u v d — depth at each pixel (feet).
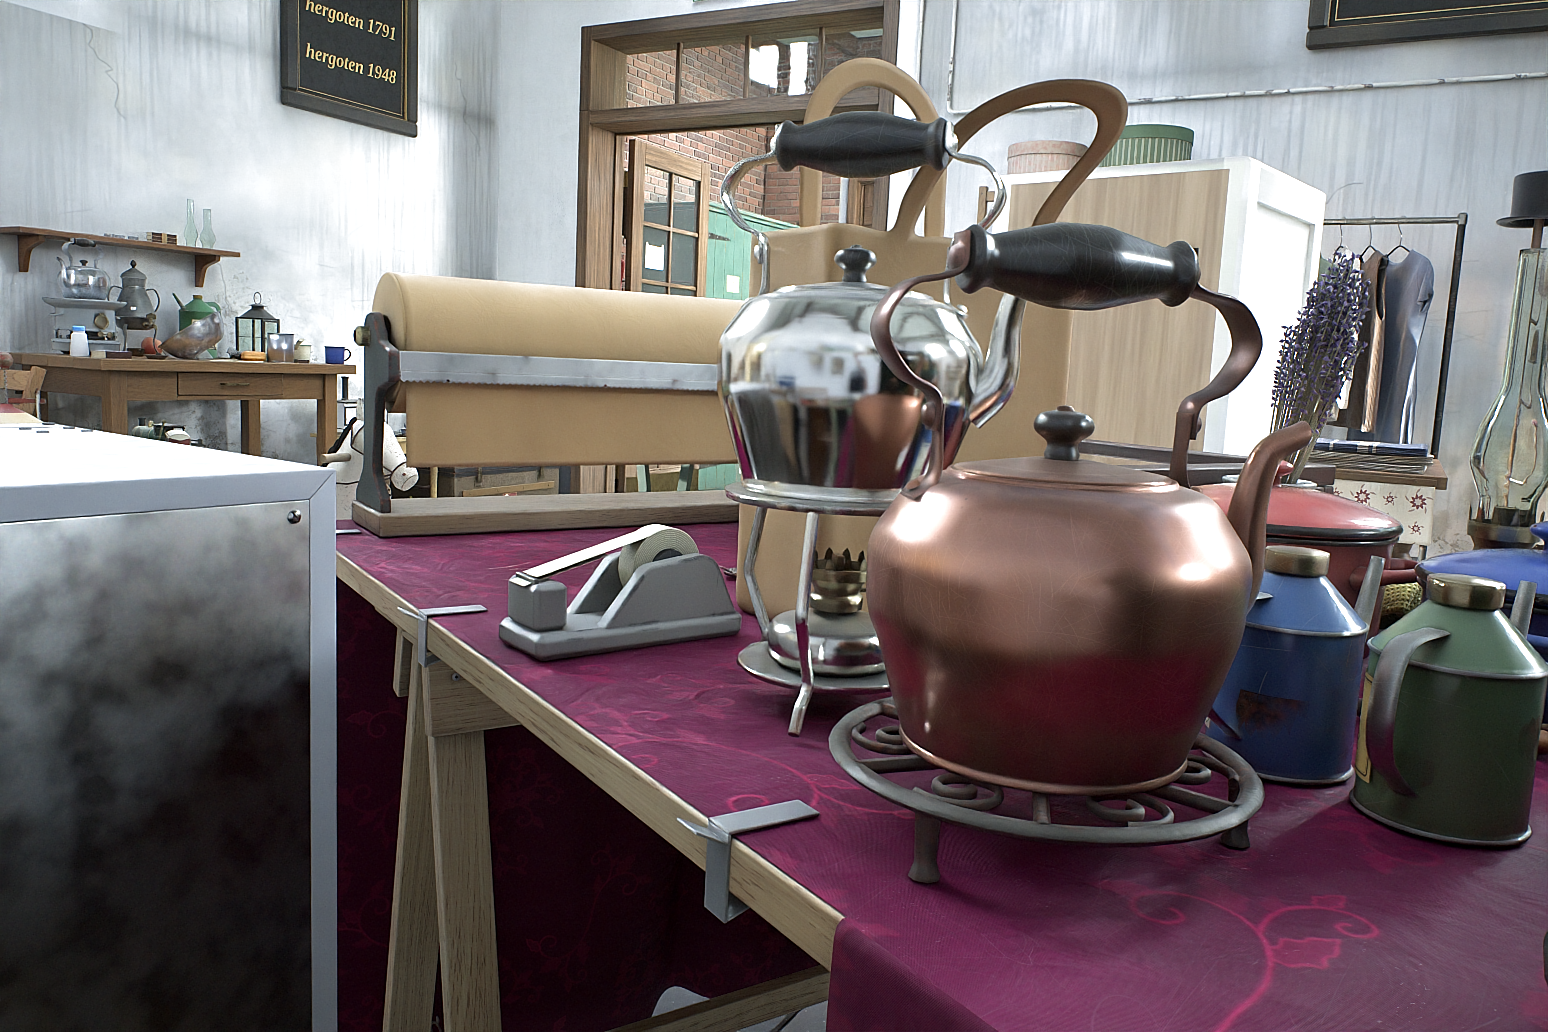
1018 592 1.270
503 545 3.489
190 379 14.100
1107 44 15.839
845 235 2.365
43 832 2.132
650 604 2.327
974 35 16.724
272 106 16.974
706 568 2.404
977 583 1.292
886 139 1.852
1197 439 6.103
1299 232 6.612
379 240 18.973
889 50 17.331
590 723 1.853
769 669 1.960
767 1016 4.812
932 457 1.443
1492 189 13.842
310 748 2.568
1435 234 14.167
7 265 14.004
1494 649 1.503
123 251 15.241
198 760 2.358
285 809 2.532
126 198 15.204
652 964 4.840
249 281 16.934
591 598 2.394
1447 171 14.048
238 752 2.427
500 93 21.064
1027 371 2.718
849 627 1.941
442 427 3.529
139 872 2.286
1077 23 16.008
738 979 5.075
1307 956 1.207
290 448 17.858
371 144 18.630
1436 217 13.466
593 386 3.750
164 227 15.705
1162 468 3.041
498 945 4.466
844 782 1.646
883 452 1.788
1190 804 1.384
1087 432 1.445
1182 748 1.383
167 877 2.333
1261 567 1.538
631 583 2.314
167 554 2.260
